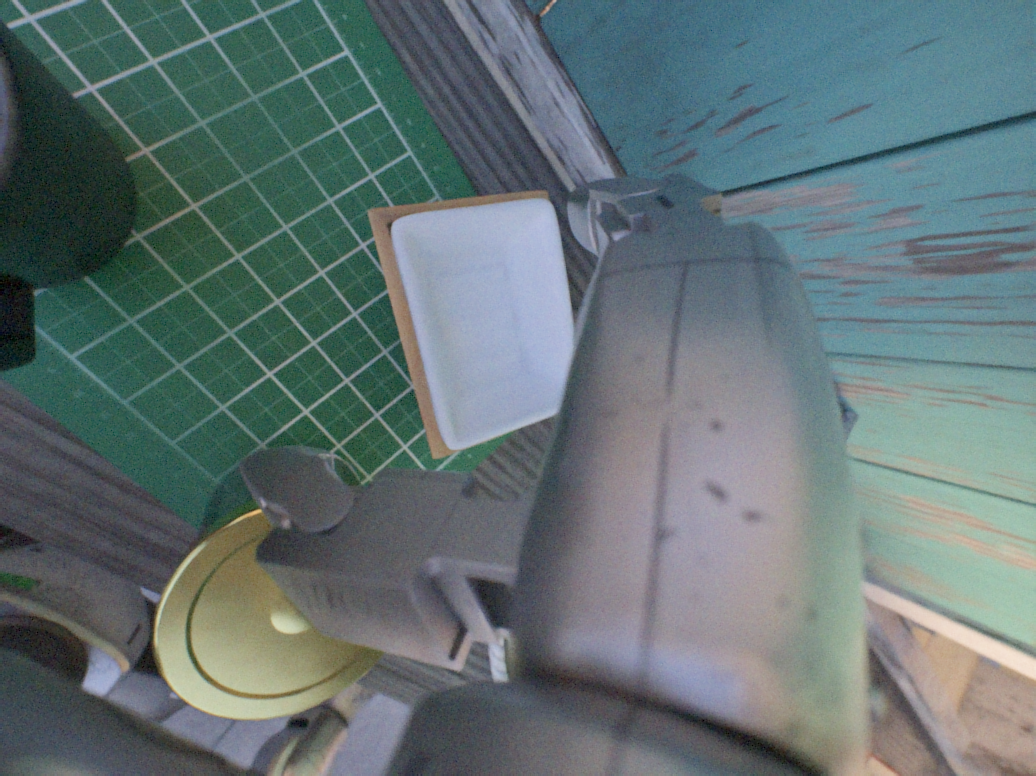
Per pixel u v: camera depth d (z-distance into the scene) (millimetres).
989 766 829
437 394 213
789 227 223
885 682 685
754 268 65
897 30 144
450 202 216
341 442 242
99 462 195
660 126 227
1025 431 226
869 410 288
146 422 199
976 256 179
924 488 311
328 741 381
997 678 893
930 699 703
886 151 176
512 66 248
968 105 147
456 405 241
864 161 180
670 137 228
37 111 105
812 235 218
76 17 172
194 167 195
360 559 75
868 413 291
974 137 152
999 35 131
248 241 209
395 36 229
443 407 215
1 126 97
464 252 236
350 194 227
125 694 378
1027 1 123
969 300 193
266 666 154
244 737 1109
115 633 340
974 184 161
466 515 77
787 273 64
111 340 190
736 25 172
